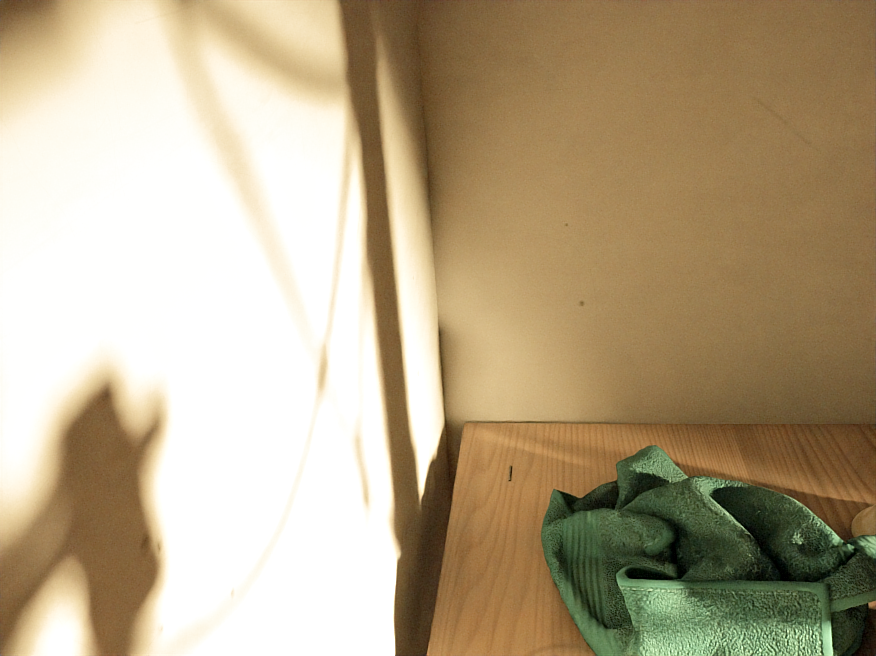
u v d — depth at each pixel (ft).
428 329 2.641
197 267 0.898
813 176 2.534
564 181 2.628
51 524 0.626
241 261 1.028
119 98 0.734
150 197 0.792
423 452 2.509
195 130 0.895
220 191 0.963
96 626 0.687
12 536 0.580
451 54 2.502
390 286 2.007
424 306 2.560
